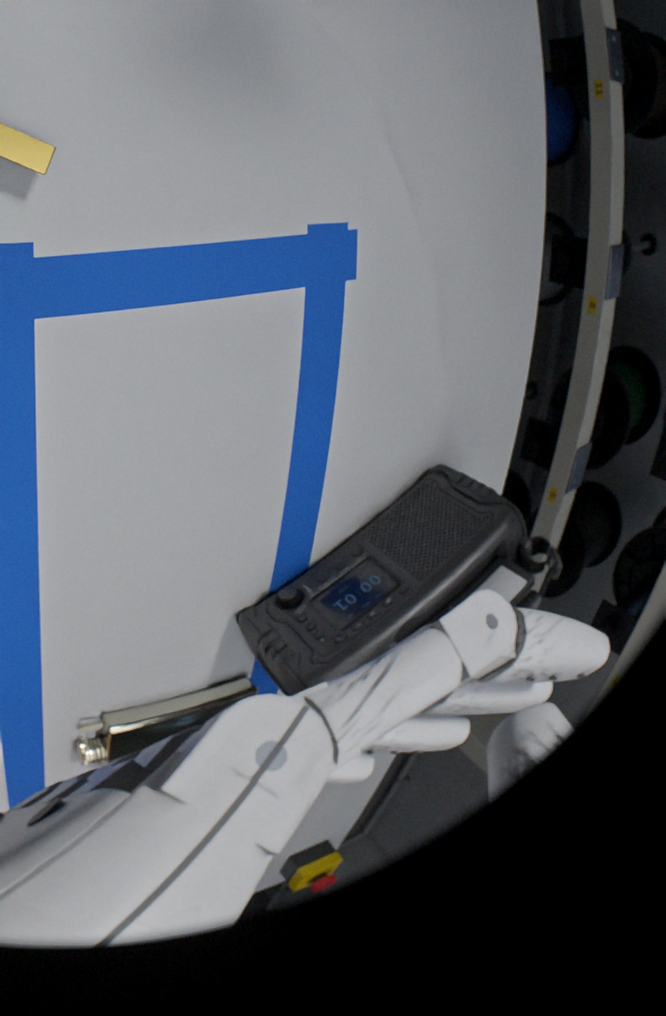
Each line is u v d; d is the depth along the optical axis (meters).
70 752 0.408
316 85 0.396
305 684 0.321
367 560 0.397
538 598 0.300
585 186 1.073
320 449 0.423
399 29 0.410
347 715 0.053
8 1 0.349
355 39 0.401
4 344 0.365
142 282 0.380
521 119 0.449
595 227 0.617
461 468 0.468
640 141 0.908
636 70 0.666
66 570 0.388
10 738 0.394
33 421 0.373
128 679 0.410
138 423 0.388
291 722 0.050
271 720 0.051
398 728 0.081
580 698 0.791
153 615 0.407
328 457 0.426
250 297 0.398
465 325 0.449
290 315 0.406
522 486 1.019
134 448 0.389
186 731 0.060
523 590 0.309
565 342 1.126
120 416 0.385
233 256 0.392
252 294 0.397
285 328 0.406
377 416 0.434
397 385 0.436
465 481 0.400
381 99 0.410
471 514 0.374
